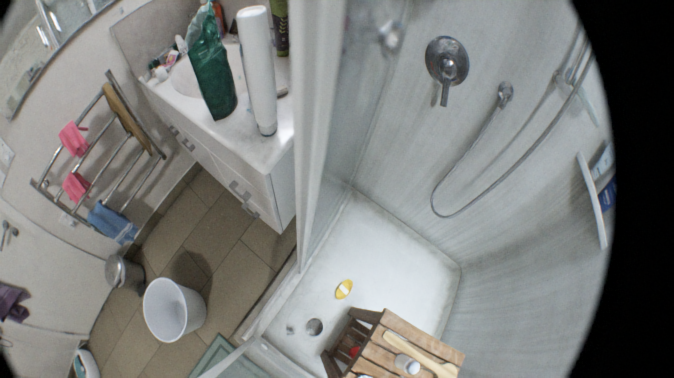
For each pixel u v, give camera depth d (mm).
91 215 565
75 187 435
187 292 784
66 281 486
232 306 918
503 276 407
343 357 645
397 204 880
